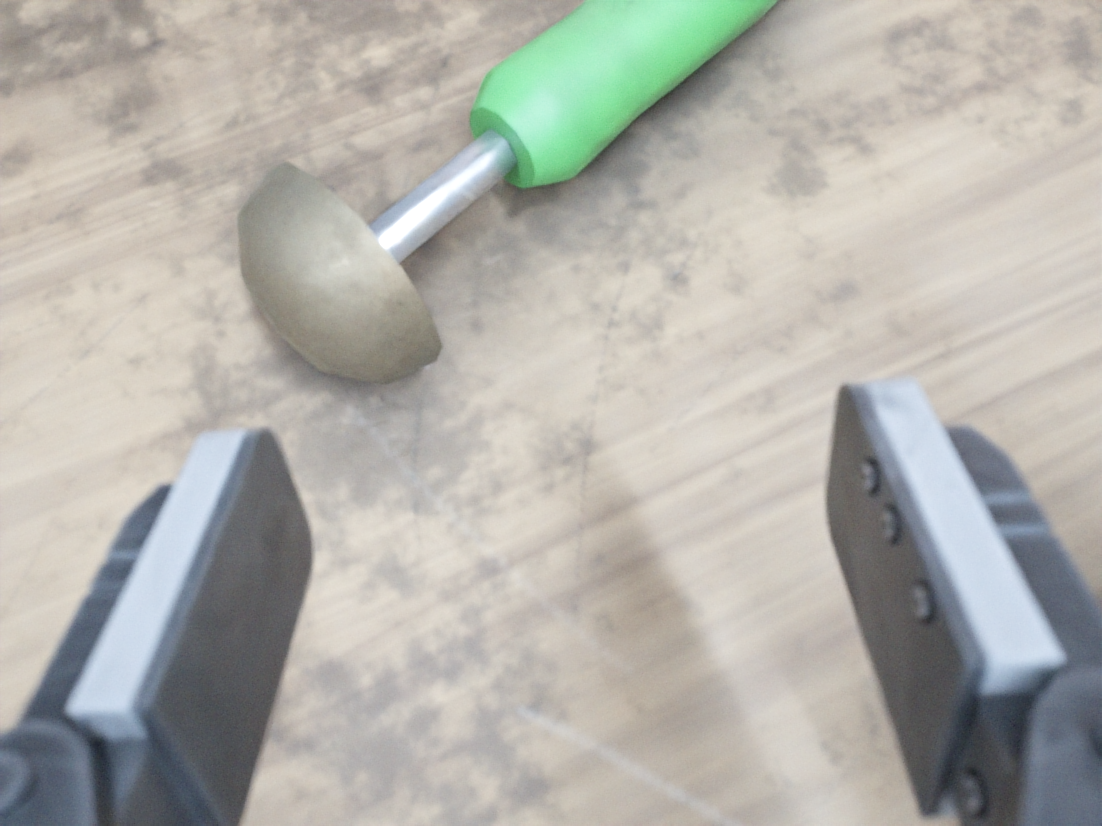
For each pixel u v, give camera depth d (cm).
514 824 16.4
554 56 18.0
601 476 18.6
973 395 19.0
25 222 21.0
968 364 19.3
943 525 7.6
